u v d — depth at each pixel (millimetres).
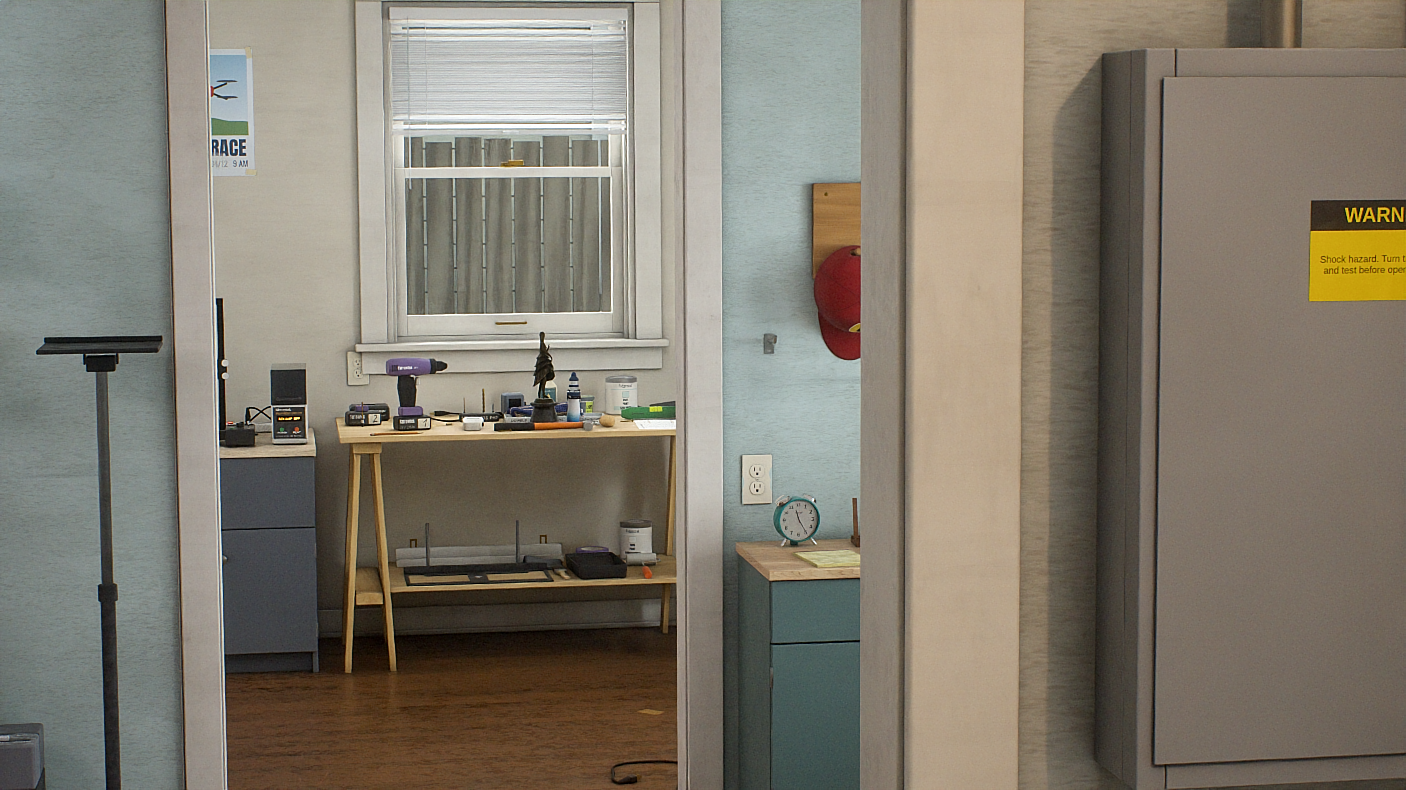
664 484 8844
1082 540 1869
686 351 5809
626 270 8777
